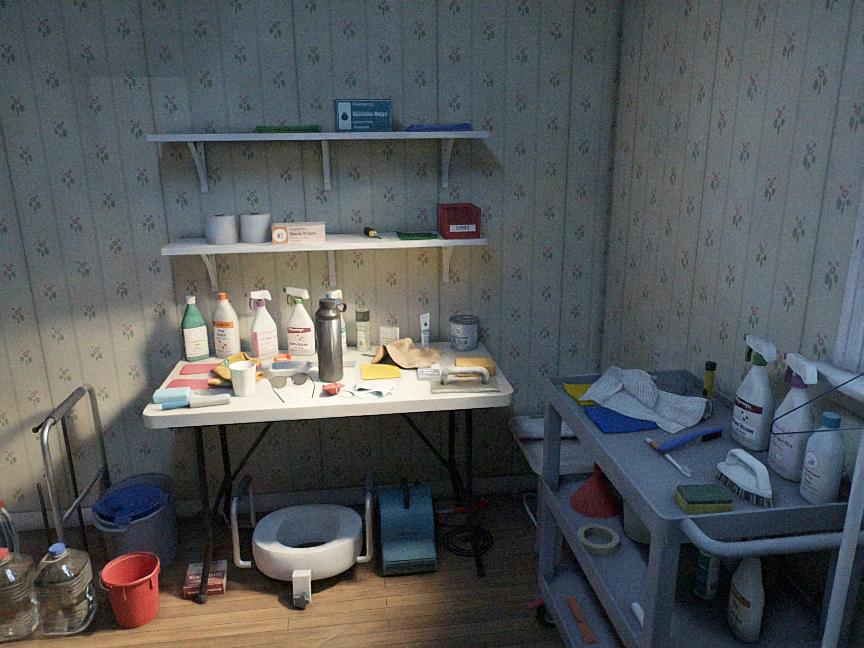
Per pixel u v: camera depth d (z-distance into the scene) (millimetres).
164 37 2330
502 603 2303
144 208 2478
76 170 2411
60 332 2564
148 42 2327
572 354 2874
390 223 2614
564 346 2858
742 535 1303
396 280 2681
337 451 2855
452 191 2611
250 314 2641
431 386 2242
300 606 2276
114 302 2559
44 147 2377
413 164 2562
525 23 2474
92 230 2476
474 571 2472
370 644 2125
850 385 1348
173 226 2510
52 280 2506
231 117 2430
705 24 1945
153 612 2238
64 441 2431
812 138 1524
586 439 1666
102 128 2384
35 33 2275
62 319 2551
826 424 1331
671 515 1336
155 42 2330
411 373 2395
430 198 2607
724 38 1853
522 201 2659
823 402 1529
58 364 2596
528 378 2878
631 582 1651
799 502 1377
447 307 2740
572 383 2020
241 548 2624
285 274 2615
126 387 2657
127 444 2723
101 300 2550
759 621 1433
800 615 1533
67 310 2544
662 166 2249
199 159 2370
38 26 2270
